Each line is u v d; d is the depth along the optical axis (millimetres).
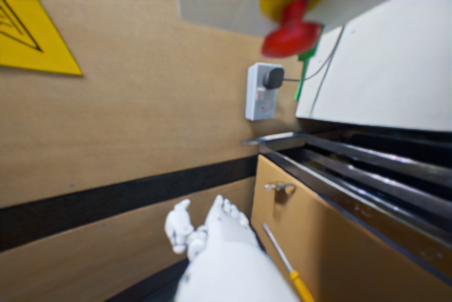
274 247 400
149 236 427
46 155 250
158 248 467
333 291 236
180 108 299
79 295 415
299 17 75
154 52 243
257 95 310
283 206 324
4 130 223
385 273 167
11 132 226
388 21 251
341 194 192
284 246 349
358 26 284
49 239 315
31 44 199
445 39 211
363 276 188
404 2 237
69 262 358
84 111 242
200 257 80
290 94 409
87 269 388
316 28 69
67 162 265
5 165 240
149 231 418
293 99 422
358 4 93
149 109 277
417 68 229
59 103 228
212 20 98
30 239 302
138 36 228
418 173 268
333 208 206
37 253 319
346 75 307
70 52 211
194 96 300
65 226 315
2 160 237
